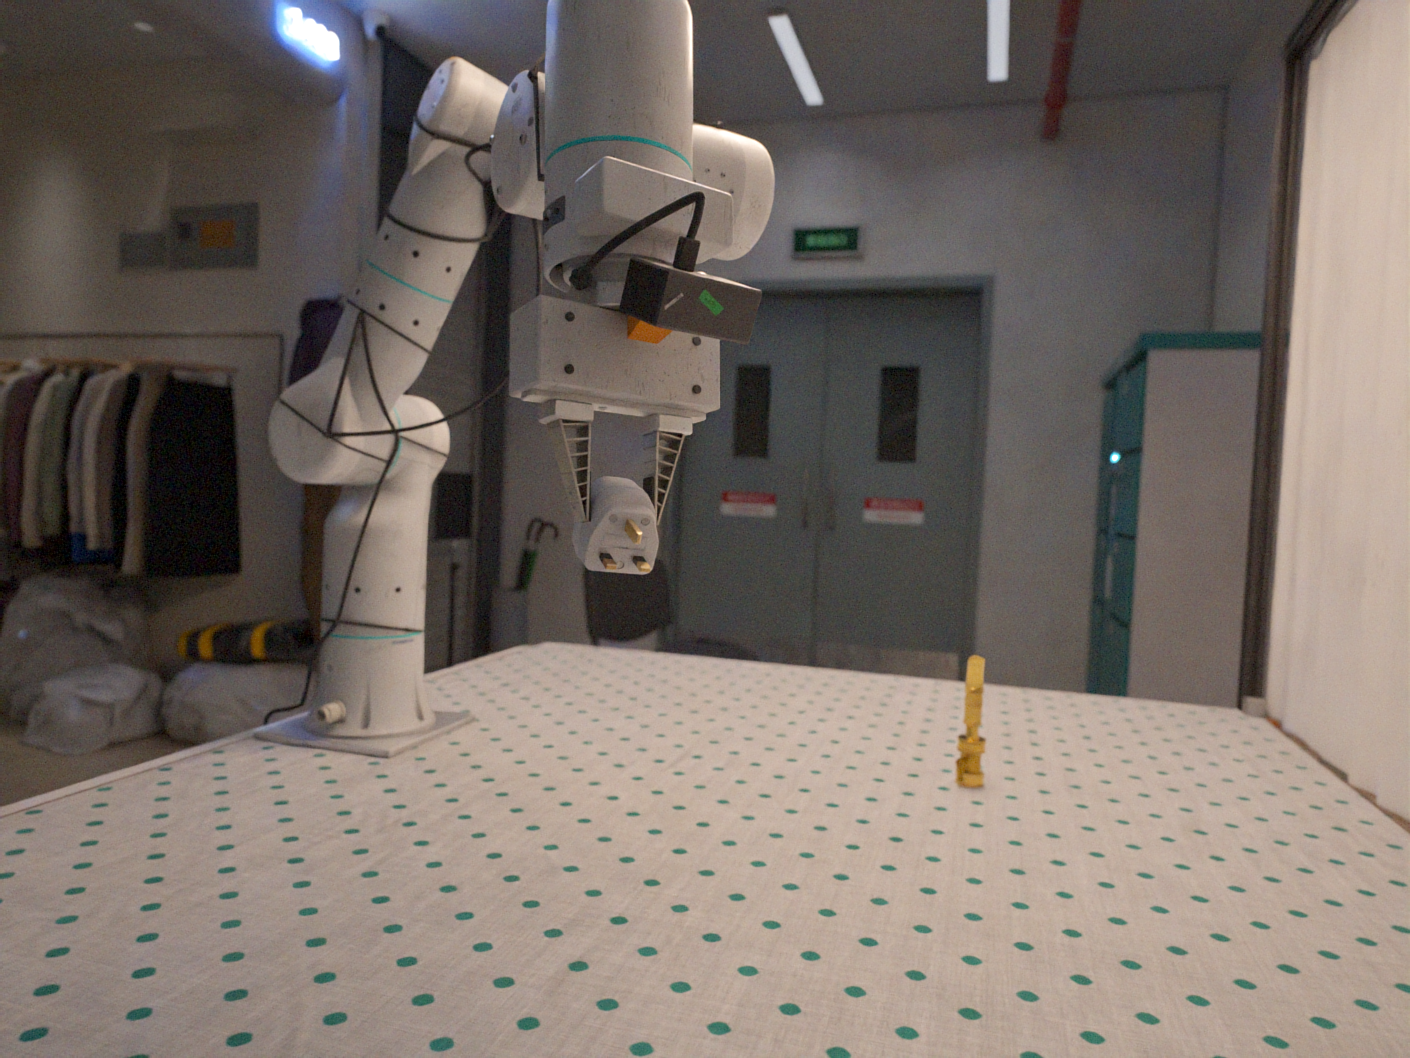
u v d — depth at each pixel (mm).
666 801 986
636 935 689
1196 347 3203
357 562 1141
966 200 4604
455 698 1405
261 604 4143
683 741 1222
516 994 603
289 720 1252
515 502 5360
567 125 590
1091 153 4434
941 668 4839
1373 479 1148
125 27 3908
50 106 4424
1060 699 1588
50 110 4425
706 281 522
